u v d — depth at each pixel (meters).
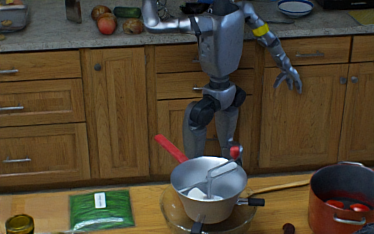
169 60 3.184
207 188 1.765
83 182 3.582
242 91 3.063
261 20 2.921
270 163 3.548
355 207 1.886
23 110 3.229
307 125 3.458
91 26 3.198
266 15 3.316
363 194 1.924
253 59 3.234
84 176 3.450
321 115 3.438
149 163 3.468
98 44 3.070
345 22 3.227
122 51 3.133
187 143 3.031
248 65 3.246
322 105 3.410
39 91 3.184
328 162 3.589
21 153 3.340
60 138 3.329
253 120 3.428
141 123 3.335
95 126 3.336
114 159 3.428
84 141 3.347
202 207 1.694
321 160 3.577
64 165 3.406
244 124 3.409
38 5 3.462
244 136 3.445
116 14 3.278
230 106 3.138
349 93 3.392
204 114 2.896
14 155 3.341
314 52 3.254
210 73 2.887
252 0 3.512
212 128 3.400
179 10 3.385
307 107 3.405
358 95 3.413
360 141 3.548
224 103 2.951
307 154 3.552
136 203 1.960
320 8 3.400
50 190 3.568
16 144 3.312
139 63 3.173
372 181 1.886
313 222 1.819
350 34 3.252
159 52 3.157
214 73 2.867
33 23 3.237
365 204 1.932
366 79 3.367
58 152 3.362
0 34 3.073
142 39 3.083
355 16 3.272
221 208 1.705
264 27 2.925
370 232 1.421
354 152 3.578
